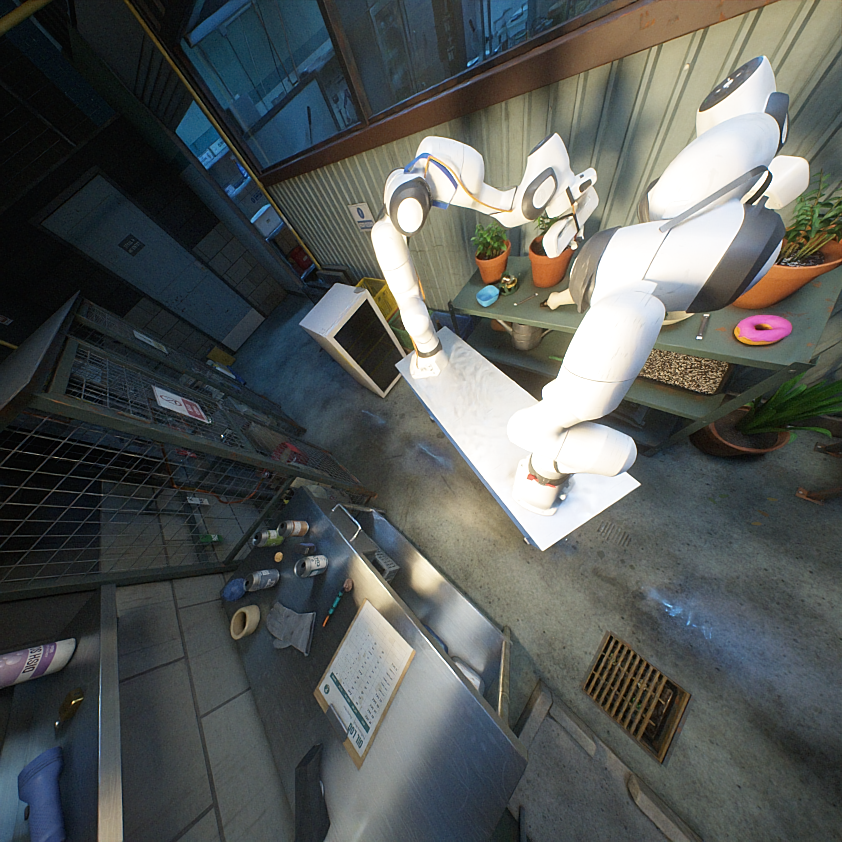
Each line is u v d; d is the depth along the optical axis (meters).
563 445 0.478
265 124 1.938
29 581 0.677
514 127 0.883
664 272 0.298
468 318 1.830
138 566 0.932
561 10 2.151
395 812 0.558
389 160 1.256
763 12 0.515
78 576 0.754
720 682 0.939
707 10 0.532
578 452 0.465
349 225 1.863
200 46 1.598
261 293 4.056
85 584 0.754
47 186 2.376
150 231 2.930
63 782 0.427
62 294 2.695
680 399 0.970
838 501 1.013
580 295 0.364
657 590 1.104
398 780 0.578
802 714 0.848
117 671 0.522
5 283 2.433
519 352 1.358
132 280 2.995
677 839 0.785
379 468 1.982
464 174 0.575
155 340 1.880
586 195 0.710
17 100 2.613
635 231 0.314
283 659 0.805
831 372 0.928
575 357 0.367
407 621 0.711
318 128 2.186
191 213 3.121
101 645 0.541
